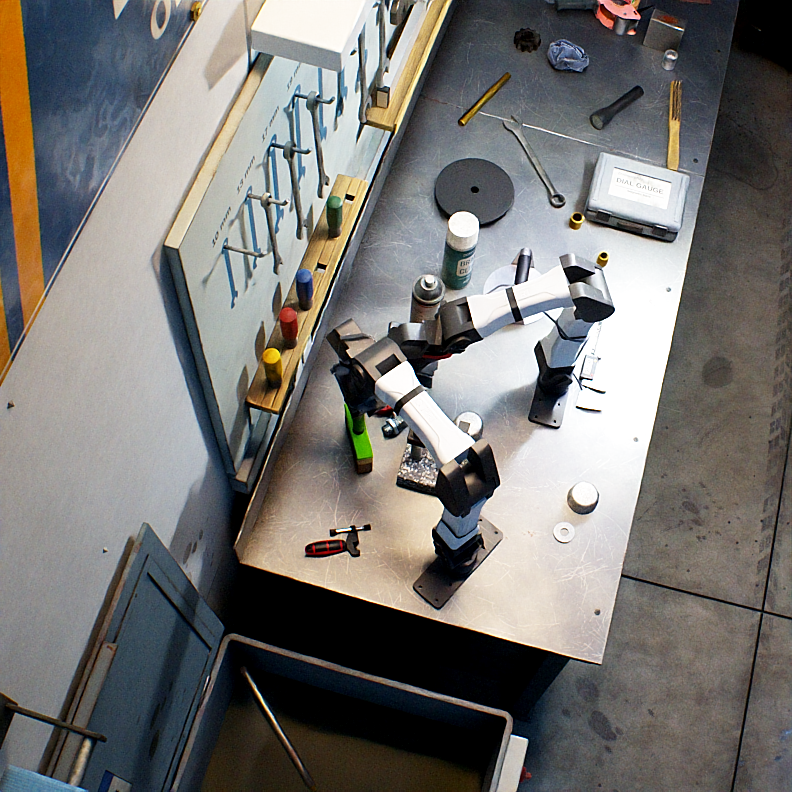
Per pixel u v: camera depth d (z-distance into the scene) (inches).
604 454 92.77
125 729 62.45
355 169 91.51
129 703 62.37
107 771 60.62
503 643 99.13
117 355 51.18
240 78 58.03
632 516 90.51
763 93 163.06
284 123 65.73
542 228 102.53
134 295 51.37
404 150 104.29
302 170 73.59
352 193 84.46
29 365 41.61
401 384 72.52
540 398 93.85
